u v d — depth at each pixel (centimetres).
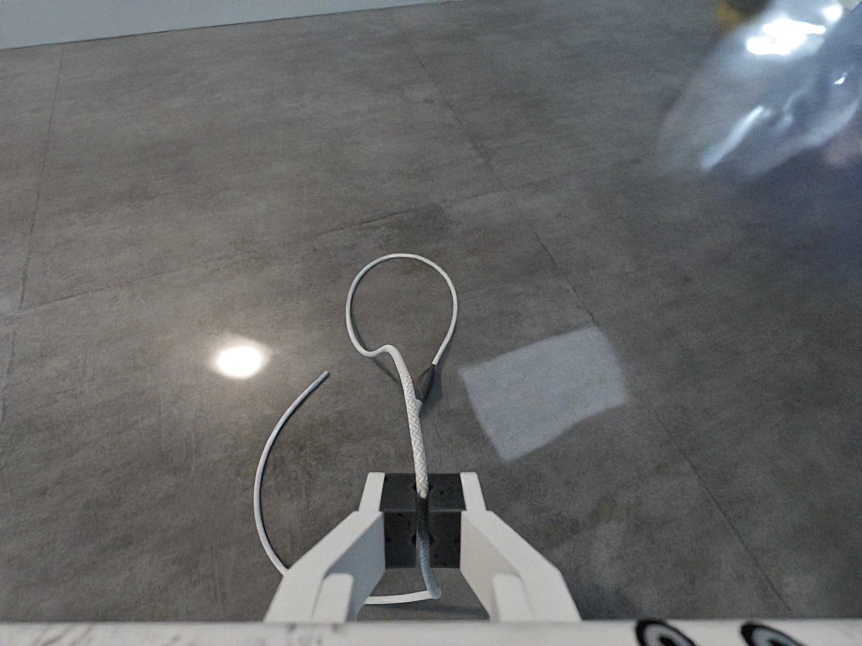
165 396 23.2
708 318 28.6
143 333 25.2
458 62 45.0
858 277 31.6
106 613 17.9
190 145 34.8
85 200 30.7
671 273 30.6
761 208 35.2
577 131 39.5
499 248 30.8
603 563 20.2
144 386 23.4
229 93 39.2
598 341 27.0
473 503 8.0
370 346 25.7
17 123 34.9
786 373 26.6
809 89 46.8
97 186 31.6
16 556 18.8
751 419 24.7
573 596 19.4
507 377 25.2
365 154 35.6
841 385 26.4
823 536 21.5
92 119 35.8
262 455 21.6
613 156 37.8
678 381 25.8
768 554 20.9
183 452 21.7
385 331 26.4
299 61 43.0
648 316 28.3
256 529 20.0
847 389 26.3
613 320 28.0
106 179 32.0
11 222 29.2
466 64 44.9
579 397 24.8
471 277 29.2
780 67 49.2
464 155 36.4
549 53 47.4
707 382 25.9
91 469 21.0
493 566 6.8
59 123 35.2
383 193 33.2
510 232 31.8
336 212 31.7
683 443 23.7
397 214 32.0
